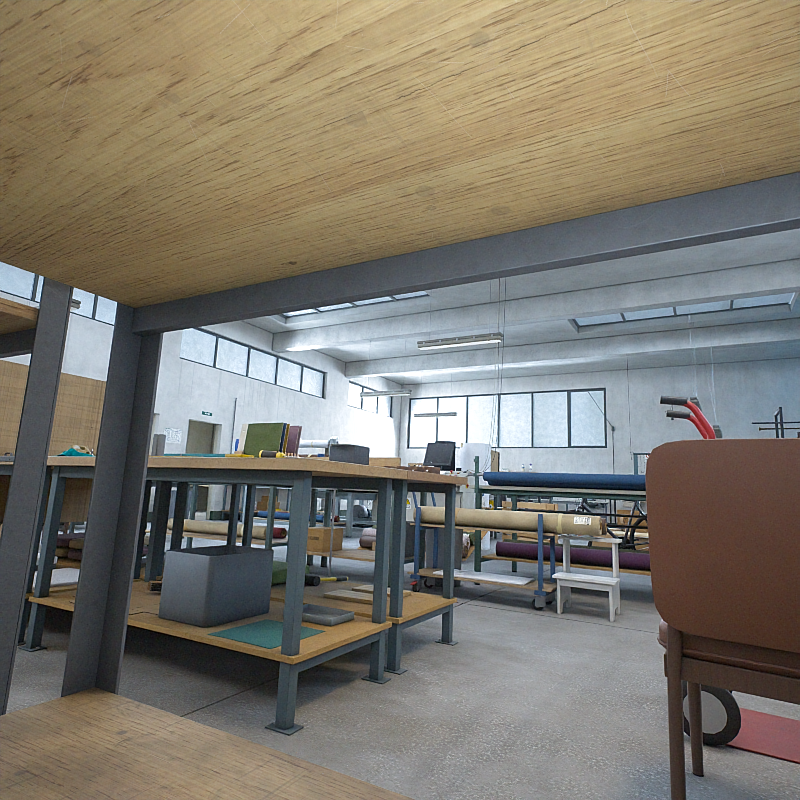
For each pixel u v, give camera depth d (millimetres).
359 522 10045
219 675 2181
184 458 2072
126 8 218
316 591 2859
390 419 18609
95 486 544
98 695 513
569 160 301
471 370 16764
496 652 2668
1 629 604
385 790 370
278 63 242
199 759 401
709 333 11710
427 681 2212
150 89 261
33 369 644
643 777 1528
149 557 2962
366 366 15998
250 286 504
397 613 2341
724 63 232
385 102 262
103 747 414
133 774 378
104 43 236
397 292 431
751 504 1171
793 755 1704
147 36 231
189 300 544
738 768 1613
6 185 354
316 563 5582
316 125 281
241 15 218
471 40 225
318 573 4921
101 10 220
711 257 8506
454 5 210
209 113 276
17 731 436
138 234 413
